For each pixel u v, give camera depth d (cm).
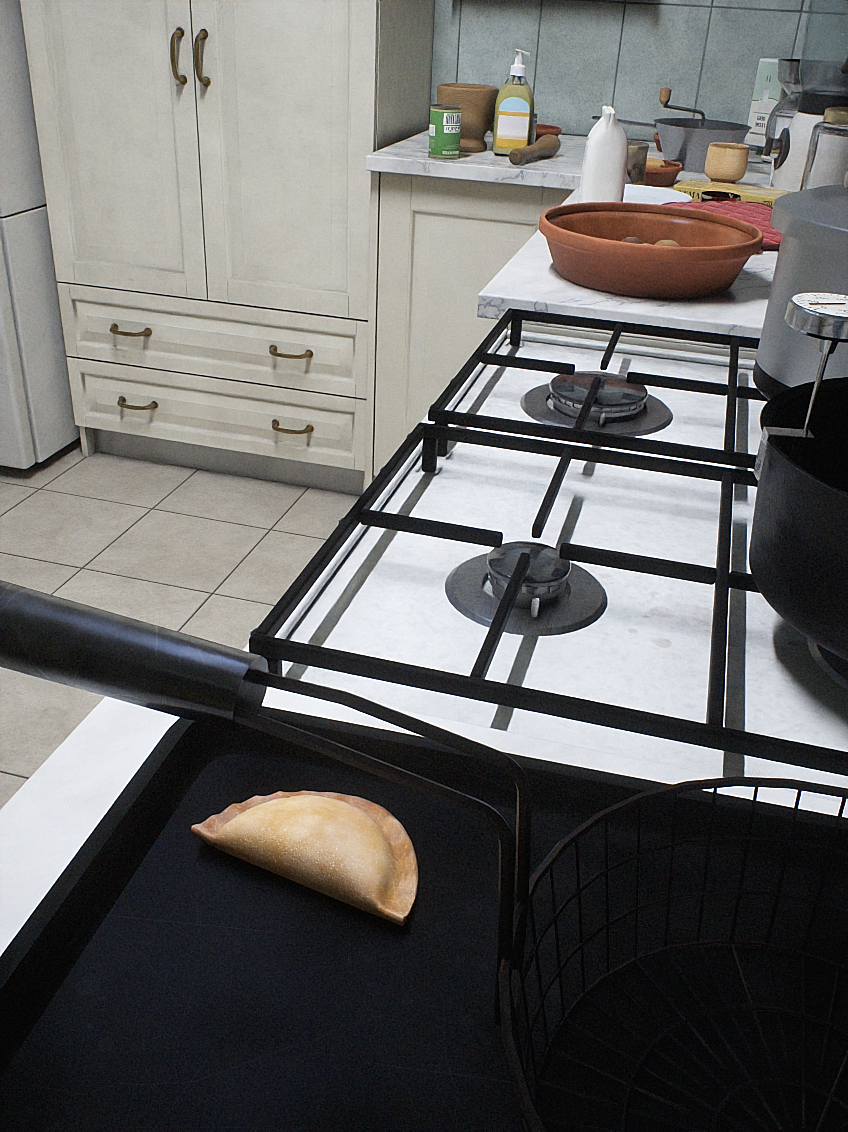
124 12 230.1
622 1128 32.9
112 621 30.6
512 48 254.4
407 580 72.4
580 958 39.0
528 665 64.0
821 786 37.2
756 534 63.2
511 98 216.1
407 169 213.8
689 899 41.8
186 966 37.9
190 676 29.4
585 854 43.7
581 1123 33.3
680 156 213.7
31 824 44.2
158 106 238.2
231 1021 36.0
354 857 40.4
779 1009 37.1
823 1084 34.9
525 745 50.3
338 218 239.3
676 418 102.5
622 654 65.6
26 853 42.7
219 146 238.4
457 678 55.4
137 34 231.6
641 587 73.1
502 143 220.7
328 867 40.2
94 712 51.0
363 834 41.7
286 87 228.2
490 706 60.2
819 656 66.0
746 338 113.2
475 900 41.2
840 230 81.4
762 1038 36.1
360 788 46.6
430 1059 35.1
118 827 41.6
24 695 196.6
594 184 153.8
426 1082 34.3
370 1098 33.7
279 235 244.7
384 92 229.3
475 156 220.5
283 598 61.6
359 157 230.9
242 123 234.6
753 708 61.2
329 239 241.8
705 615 70.2
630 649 66.1
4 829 43.8
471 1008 36.9
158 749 45.7
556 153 230.1
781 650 66.8
